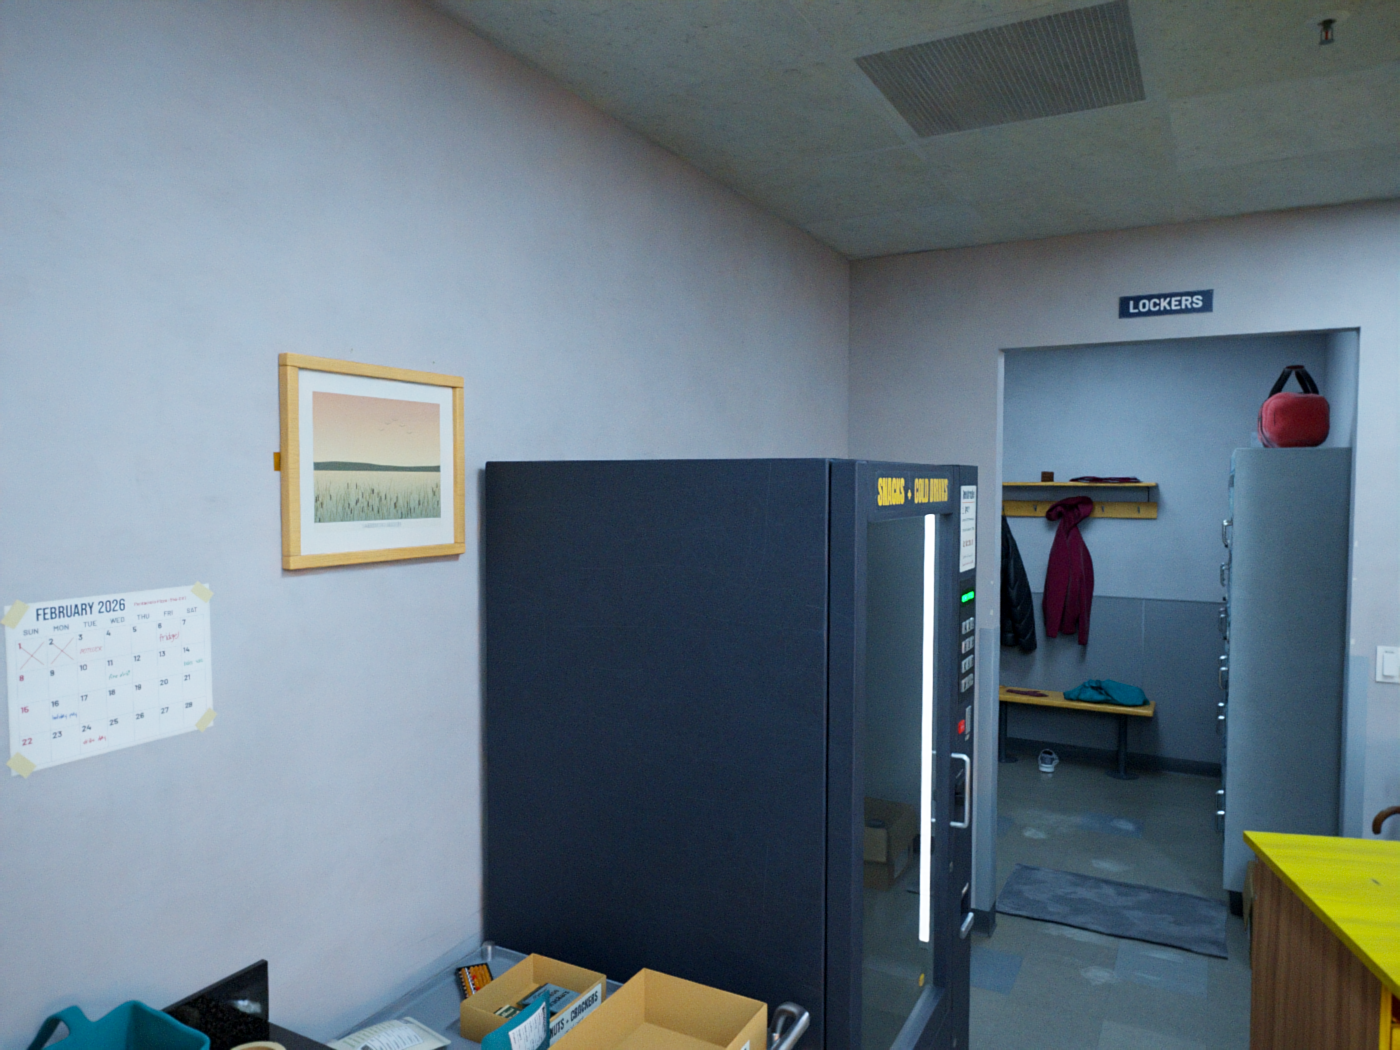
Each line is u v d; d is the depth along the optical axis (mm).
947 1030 2219
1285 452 3807
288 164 1565
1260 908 2059
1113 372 5939
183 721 1427
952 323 3733
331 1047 1481
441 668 1903
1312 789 3807
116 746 1340
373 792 1756
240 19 1483
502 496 1934
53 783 1269
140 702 1369
